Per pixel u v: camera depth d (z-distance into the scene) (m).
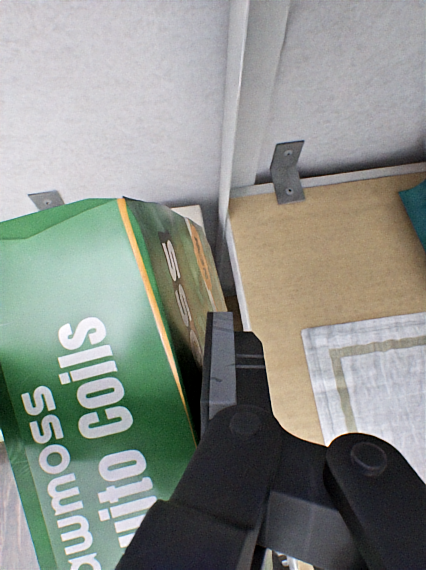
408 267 0.410
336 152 0.434
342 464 0.063
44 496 0.093
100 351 0.090
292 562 0.340
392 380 0.375
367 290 0.401
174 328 0.093
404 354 0.382
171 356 0.088
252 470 0.061
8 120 0.317
